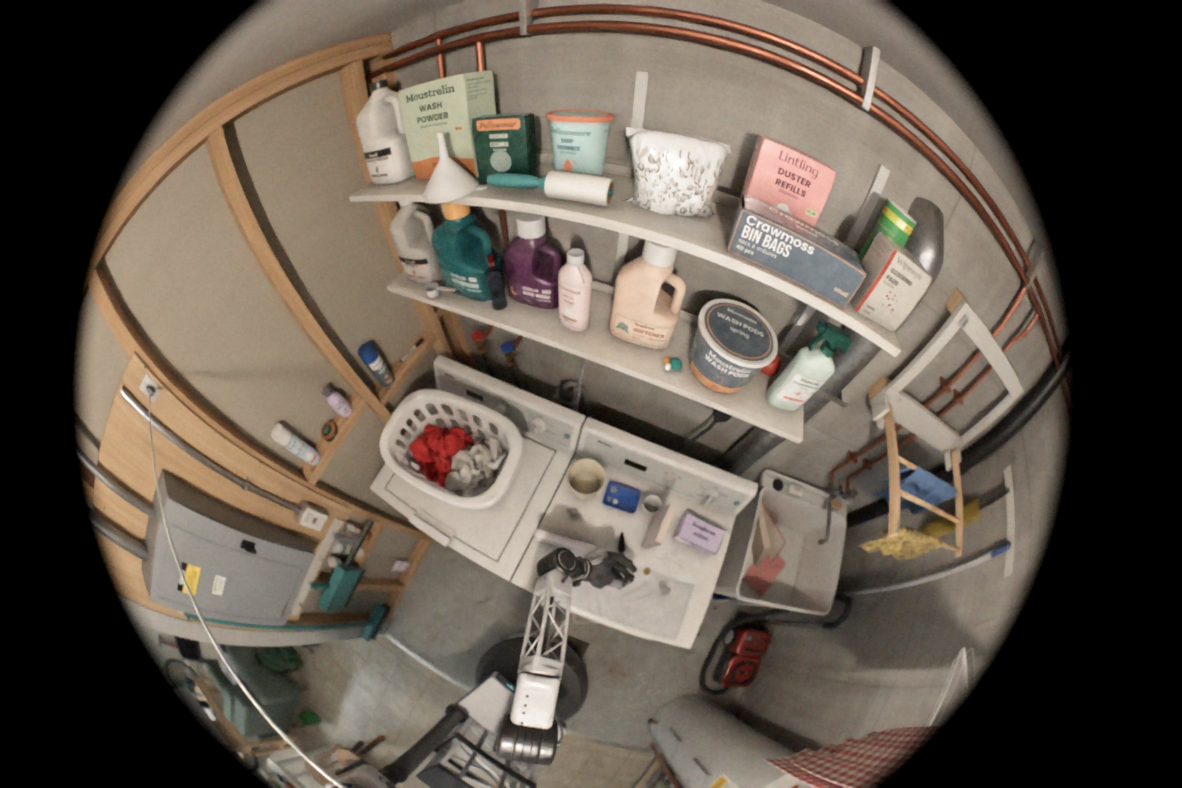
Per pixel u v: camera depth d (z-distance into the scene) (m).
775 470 1.186
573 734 1.083
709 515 1.045
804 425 0.901
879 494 0.587
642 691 1.262
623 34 0.306
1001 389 0.253
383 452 0.907
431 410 1.269
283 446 0.663
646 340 0.689
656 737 0.952
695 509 1.060
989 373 0.285
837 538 1.020
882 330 0.326
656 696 1.234
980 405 0.353
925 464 0.656
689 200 0.408
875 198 0.317
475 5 0.275
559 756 0.971
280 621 0.504
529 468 1.145
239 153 0.246
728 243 0.376
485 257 0.701
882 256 0.263
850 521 1.097
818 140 0.316
